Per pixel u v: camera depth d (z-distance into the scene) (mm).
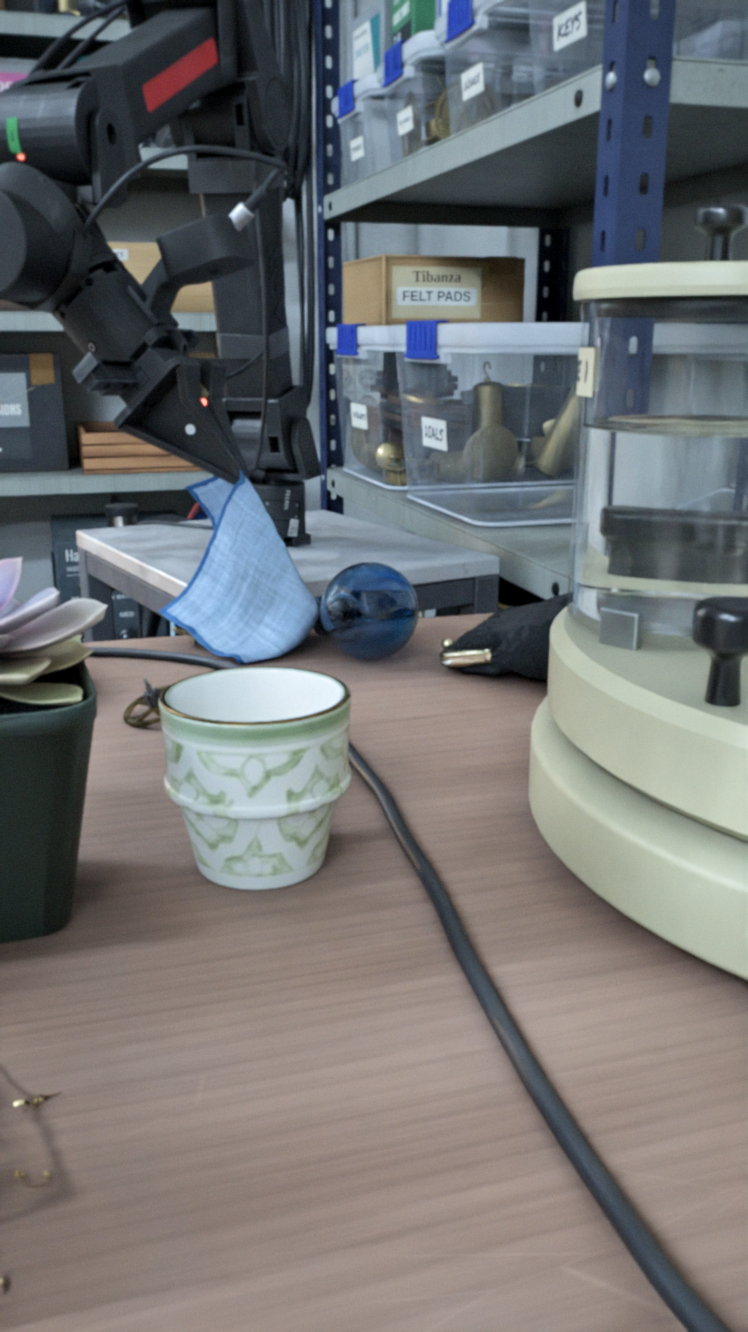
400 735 563
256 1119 286
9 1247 246
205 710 432
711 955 338
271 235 946
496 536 1127
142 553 1025
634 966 356
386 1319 228
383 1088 298
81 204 737
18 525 2331
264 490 1033
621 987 344
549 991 342
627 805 371
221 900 398
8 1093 296
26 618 356
